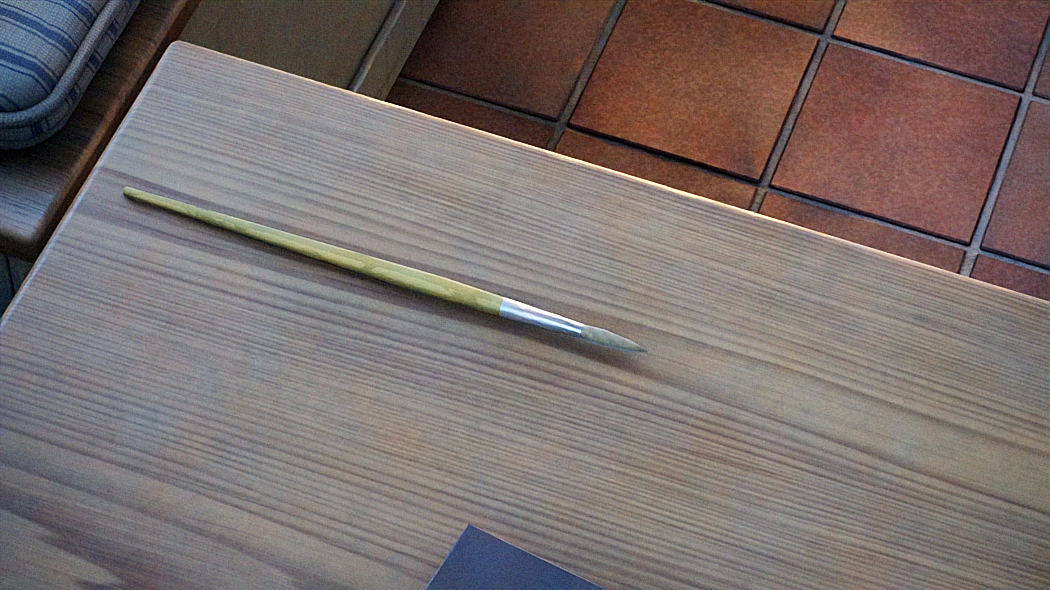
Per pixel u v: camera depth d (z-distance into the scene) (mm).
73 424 964
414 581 928
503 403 973
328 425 966
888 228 1990
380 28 1924
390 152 1042
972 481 958
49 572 927
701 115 2052
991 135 2046
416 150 1043
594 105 2055
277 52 1724
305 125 1050
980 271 1968
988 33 2109
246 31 1657
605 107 2054
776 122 2049
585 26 2104
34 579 925
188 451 958
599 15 2111
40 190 1397
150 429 963
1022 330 998
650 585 929
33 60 1391
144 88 1061
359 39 1884
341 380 978
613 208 1028
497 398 975
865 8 2123
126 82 1443
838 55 2092
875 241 1983
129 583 925
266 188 1030
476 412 971
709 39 2098
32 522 939
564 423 969
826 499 952
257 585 926
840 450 964
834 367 986
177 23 1478
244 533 938
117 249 1011
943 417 974
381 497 948
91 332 988
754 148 2033
